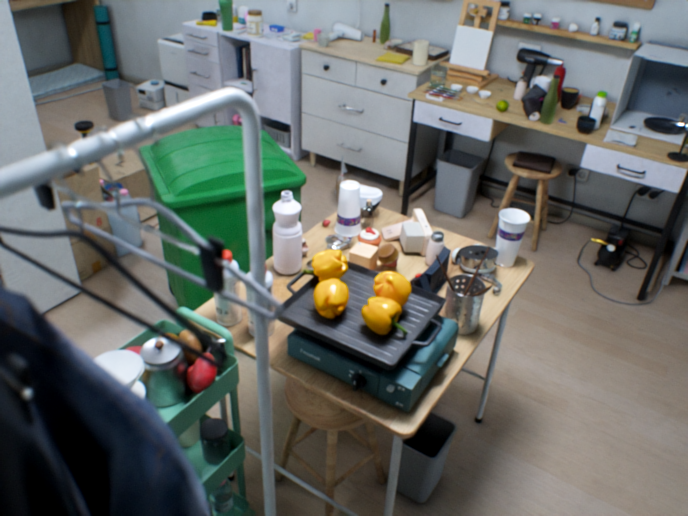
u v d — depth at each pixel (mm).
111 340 2601
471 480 2099
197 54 4127
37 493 592
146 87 4705
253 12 3780
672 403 2435
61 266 2707
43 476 568
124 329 2662
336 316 1479
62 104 4804
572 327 2801
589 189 3474
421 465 1896
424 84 3271
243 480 1799
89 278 2954
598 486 2100
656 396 2463
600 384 2506
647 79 2950
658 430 2317
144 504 606
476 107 3012
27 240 2520
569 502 2044
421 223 1936
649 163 2650
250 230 945
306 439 2213
